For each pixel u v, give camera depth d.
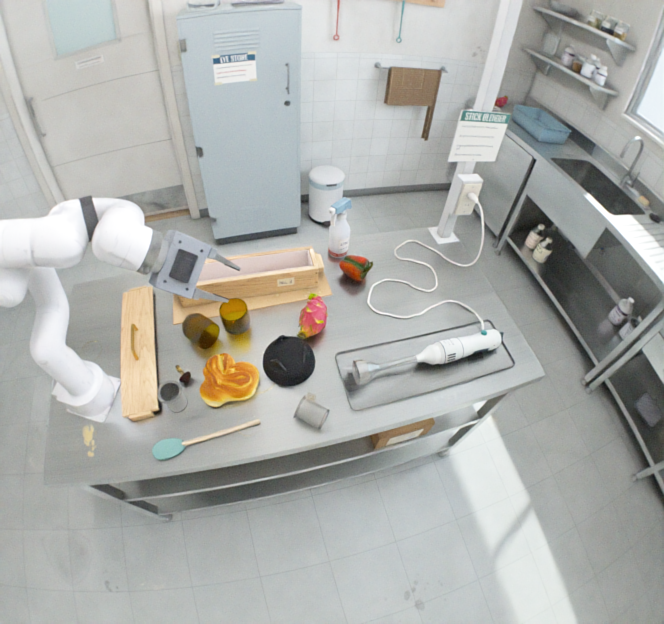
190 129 2.090
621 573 1.195
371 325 1.032
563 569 1.258
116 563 1.203
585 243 1.720
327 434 0.827
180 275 0.574
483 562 1.314
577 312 1.998
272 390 0.889
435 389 0.901
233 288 1.019
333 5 1.702
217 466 0.779
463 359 0.972
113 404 0.825
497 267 2.485
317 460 1.127
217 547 1.318
